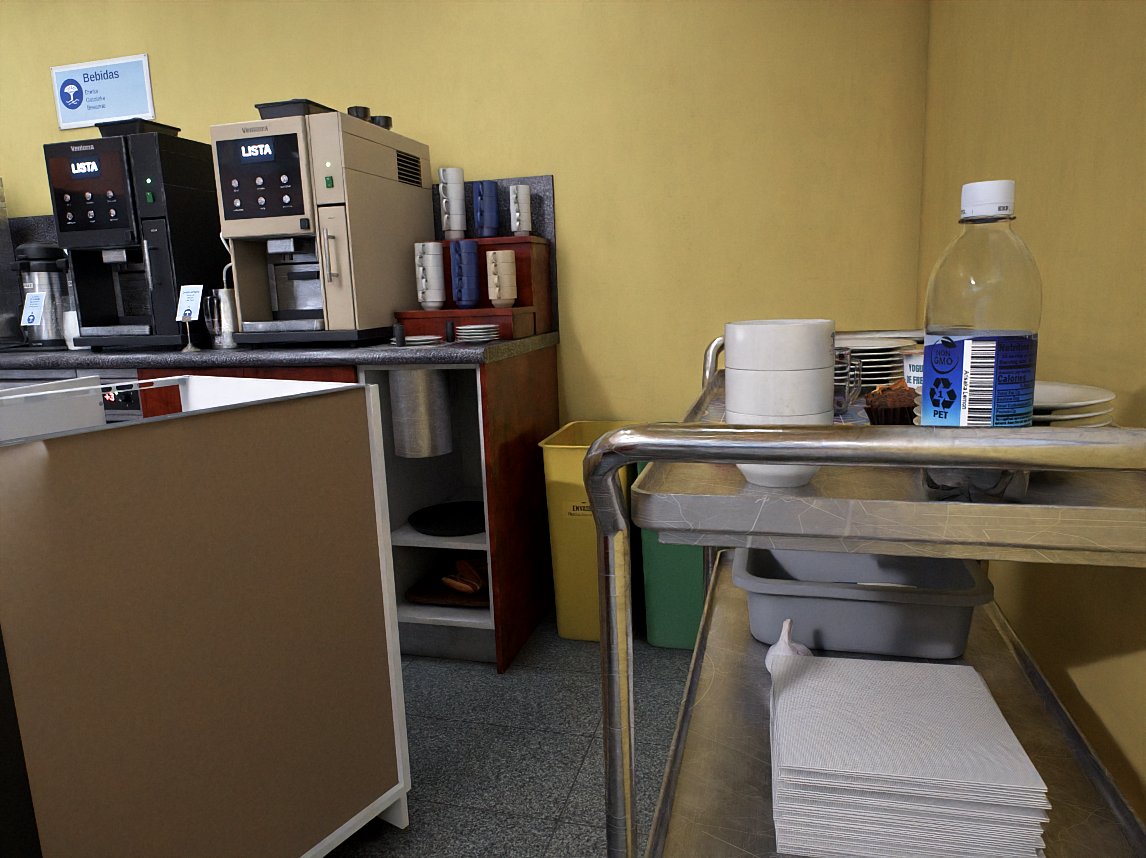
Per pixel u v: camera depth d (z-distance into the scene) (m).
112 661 1.036
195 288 2.229
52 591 0.968
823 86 2.246
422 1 2.507
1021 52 1.299
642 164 2.419
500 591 2.104
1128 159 0.890
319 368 2.110
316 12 2.608
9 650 0.933
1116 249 0.920
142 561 1.061
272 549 1.235
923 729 0.686
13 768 0.942
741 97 2.309
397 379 2.090
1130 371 0.879
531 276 2.362
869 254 2.295
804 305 2.370
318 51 2.631
